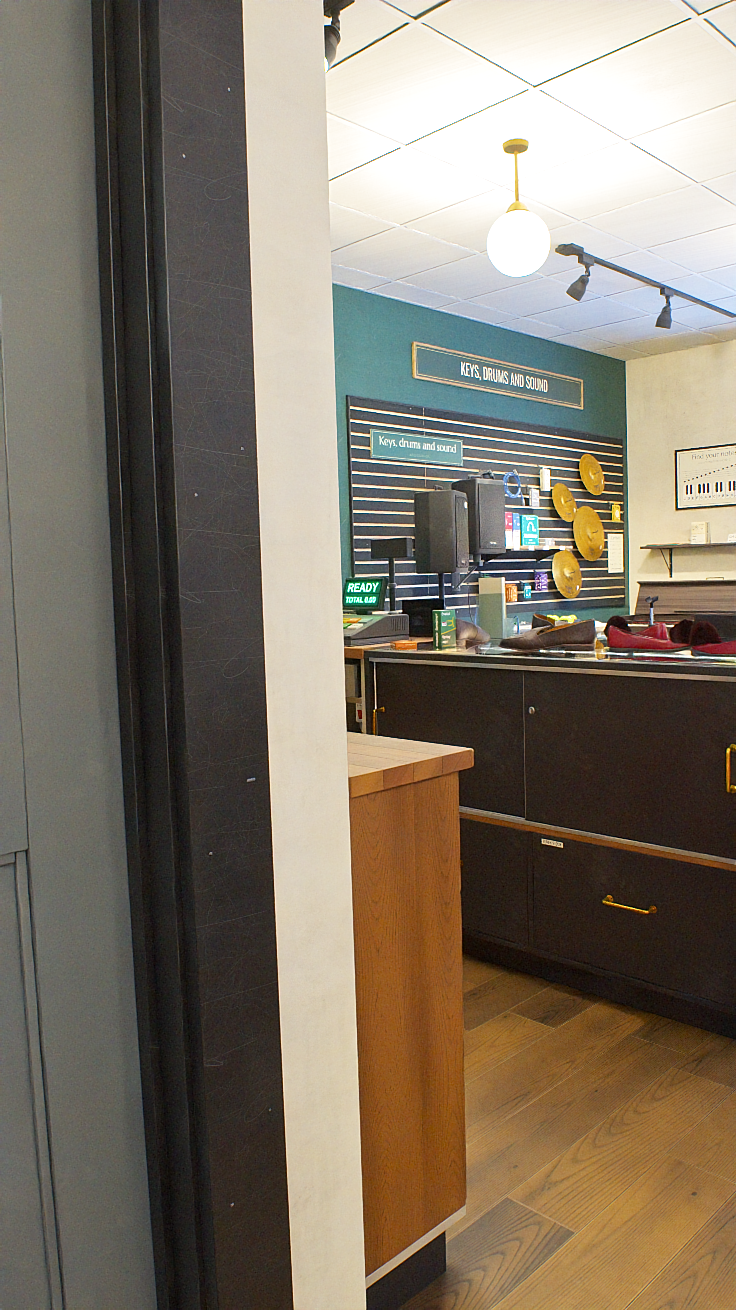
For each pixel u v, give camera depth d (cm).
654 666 238.1
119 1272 102.6
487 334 652.8
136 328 95.2
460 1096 155.9
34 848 94.7
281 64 104.0
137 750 99.6
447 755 149.1
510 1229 168.3
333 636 112.3
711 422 732.2
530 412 690.0
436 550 543.8
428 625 355.3
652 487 772.3
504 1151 192.3
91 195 96.6
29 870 94.8
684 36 298.4
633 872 246.5
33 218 92.3
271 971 104.1
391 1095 144.1
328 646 111.8
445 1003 152.3
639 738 243.2
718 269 541.3
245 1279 102.7
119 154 95.3
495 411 661.4
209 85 94.6
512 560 679.2
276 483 105.6
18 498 92.5
